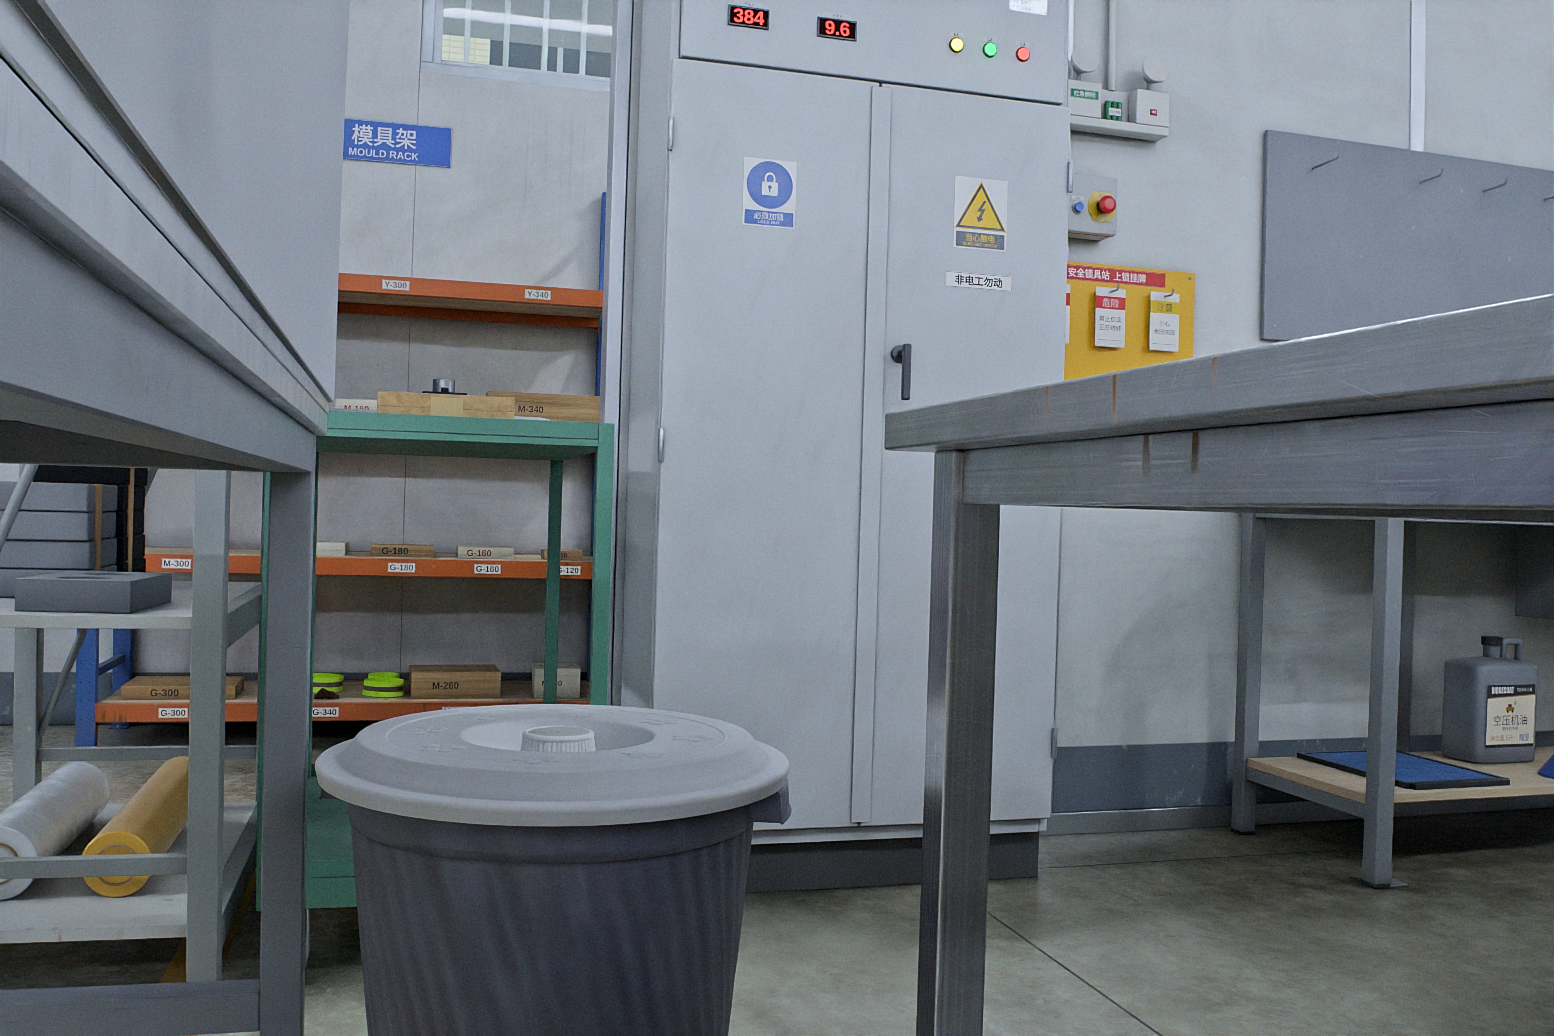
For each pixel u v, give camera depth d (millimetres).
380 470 4203
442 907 1115
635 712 1441
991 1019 1877
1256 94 3119
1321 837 3018
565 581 4368
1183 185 3066
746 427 2410
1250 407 579
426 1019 1132
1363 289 3185
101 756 2494
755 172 2409
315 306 1057
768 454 2422
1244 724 3025
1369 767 2618
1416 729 3264
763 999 1932
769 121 2416
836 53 2450
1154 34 3043
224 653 1796
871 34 2468
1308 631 3172
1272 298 3113
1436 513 1105
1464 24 3289
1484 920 2389
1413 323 483
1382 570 2601
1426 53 3256
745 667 2414
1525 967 2130
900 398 2491
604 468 2000
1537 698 3371
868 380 2468
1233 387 591
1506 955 2190
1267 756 3144
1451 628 3291
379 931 1164
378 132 4184
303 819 1320
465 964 1112
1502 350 441
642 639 2479
